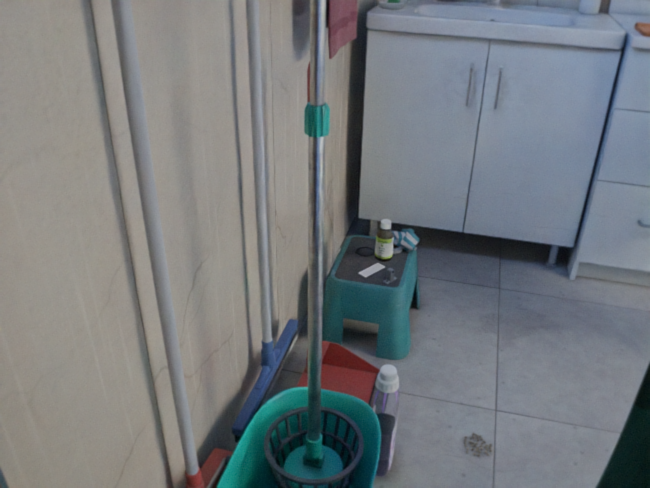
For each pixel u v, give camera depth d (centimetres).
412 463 141.4
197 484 102.9
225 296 120.4
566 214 203.4
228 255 118.8
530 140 194.4
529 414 155.6
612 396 161.5
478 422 153.0
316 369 106.4
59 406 71.3
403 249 185.7
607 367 172.0
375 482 136.5
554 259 218.6
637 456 33.1
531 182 201.2
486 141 198.5
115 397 84.0
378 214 222.3
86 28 66.1
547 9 207.3
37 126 60.9
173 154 90.6
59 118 64.1
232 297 124.3
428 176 209.9
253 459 121.6
